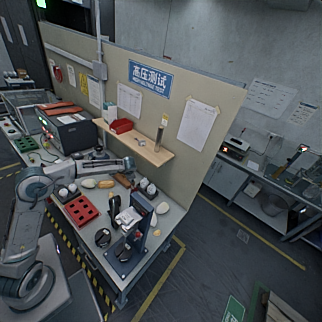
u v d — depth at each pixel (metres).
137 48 3.265
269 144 2.422
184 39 2.605
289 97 2.050
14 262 0.506
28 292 0.557
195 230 2.079
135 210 0.779
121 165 0.682
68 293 0.671
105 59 1.249
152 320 1.341
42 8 1.570
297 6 1.613
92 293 1.217
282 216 2.382
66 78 1.790
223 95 0.797
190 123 0.984
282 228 2.202
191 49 2.598
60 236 1.706
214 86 0.807
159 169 1.367
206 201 2.515
